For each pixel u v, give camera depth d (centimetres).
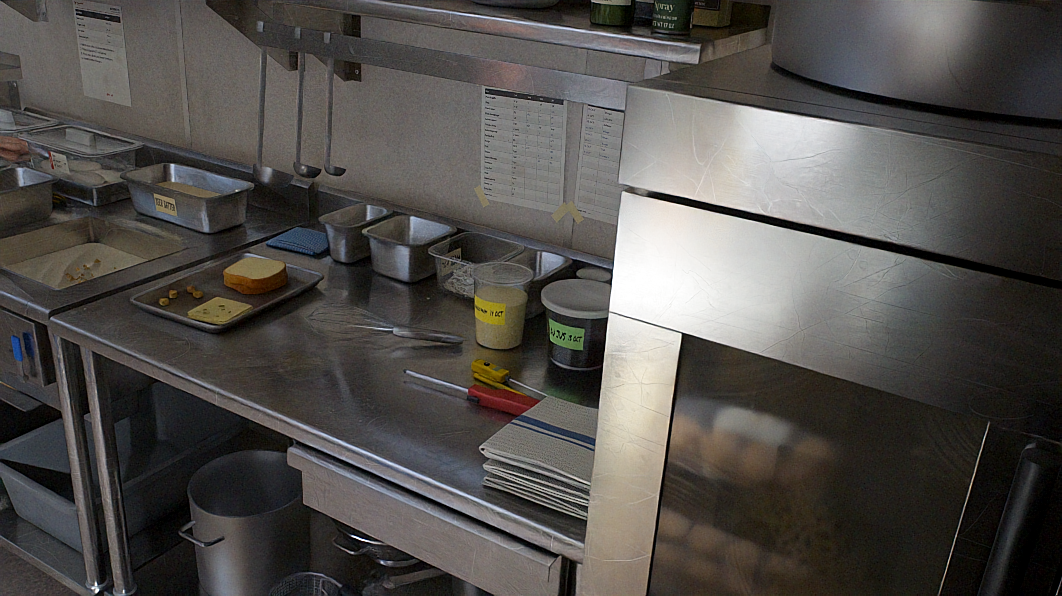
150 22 254.7
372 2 173.0
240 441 271.1
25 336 192.5
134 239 224.8
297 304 190.5
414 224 215.6
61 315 179.1
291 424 149.6
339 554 220.6
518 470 132.5
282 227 232.3
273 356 169.1
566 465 129.7
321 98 230.9
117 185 241.1
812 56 84.1
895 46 76.9
